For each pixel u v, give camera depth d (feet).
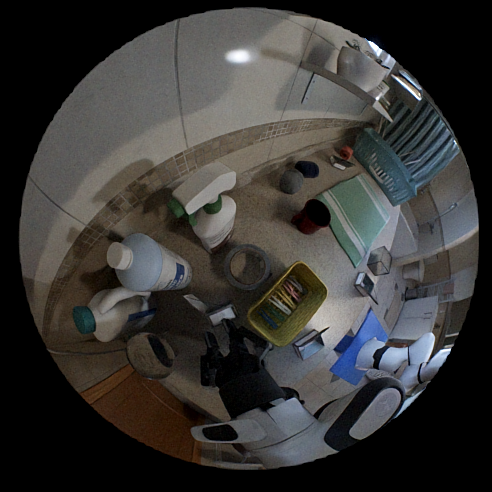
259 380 0.365
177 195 0.462
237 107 0.637
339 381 3.108
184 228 1.272
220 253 1.252
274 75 0.479
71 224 0.363
